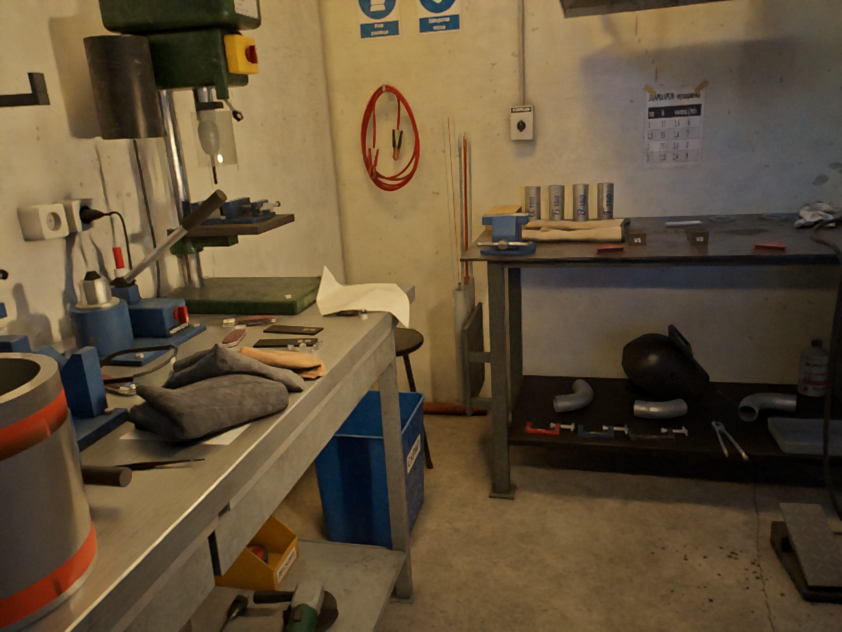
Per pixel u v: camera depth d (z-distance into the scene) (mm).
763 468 2469
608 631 1750
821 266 2614
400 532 1843
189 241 1618
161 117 1476
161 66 1473
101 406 983
